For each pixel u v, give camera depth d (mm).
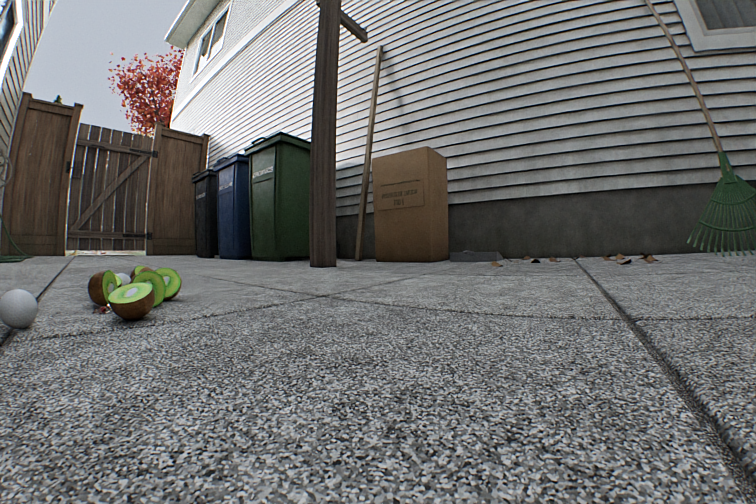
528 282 573
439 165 1575
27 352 131
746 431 60
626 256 1144
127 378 137
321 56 1294
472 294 472
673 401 98
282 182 1750
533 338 229
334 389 157
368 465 92
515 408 126
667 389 110
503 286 541
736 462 53
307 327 292
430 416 126
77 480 54
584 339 209
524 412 121
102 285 300
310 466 90
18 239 1820
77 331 200
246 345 227
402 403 140
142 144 3070
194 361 181
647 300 305
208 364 179
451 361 196
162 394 128
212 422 111
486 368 179
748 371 96
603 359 165
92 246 2542
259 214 1862
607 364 156
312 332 275
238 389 148
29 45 1560
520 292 462
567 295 401
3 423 60
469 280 663
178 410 116
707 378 106
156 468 74
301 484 80
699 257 777
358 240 1745
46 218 2098
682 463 61
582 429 99
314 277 812
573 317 284
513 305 367
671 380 125
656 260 806
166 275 402
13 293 165
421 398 145
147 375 147
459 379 166
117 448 77
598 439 89
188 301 403
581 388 134
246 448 97
